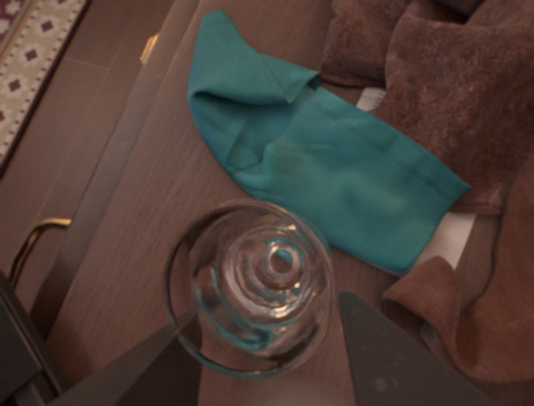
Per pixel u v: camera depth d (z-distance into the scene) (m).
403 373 0.073
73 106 0.982
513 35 0.260
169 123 0.346
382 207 0.292
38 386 0.264
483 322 0.273
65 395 0.088
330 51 0.329
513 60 0.261
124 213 0.328
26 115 0.977
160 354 0.105
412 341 0.085
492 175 0.306
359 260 0.303
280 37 0.360
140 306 0.307
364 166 0.303
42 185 0.933
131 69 0.996
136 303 0.308
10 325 0.265
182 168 0.334
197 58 0.347
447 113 0.286
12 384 0.255
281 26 0.363
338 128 0.307
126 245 0.321
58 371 0.293
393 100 0.297
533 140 0.300
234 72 0.328
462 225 0.303
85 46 1.027
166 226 0.322
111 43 1.022
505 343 0.260
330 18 0.361
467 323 0.276
